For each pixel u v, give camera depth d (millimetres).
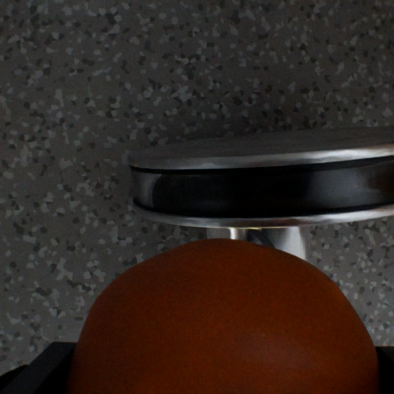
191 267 73
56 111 180
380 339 207
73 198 181
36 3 178
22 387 72
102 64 183
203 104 191
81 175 182
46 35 178
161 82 187
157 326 67
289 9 198
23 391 70
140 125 186
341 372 69
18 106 177
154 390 65
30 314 178
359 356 73
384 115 207
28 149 178
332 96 202
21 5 176
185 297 69
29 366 80
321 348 68
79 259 182
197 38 190
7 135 176
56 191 180
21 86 177
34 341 178
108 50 183
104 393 67
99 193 183
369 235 206
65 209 180
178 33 189
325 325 70
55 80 179
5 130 176
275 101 197
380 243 207
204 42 191
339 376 69
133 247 186
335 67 202
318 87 201
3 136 176
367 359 74
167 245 188
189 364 65
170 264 75
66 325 181
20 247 177
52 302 180
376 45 206
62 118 180
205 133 191
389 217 208
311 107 200
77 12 181
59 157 180
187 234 190
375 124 206
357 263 205
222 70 192
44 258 179
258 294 69
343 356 70
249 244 79
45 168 179
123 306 71
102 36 183
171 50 188
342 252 203
